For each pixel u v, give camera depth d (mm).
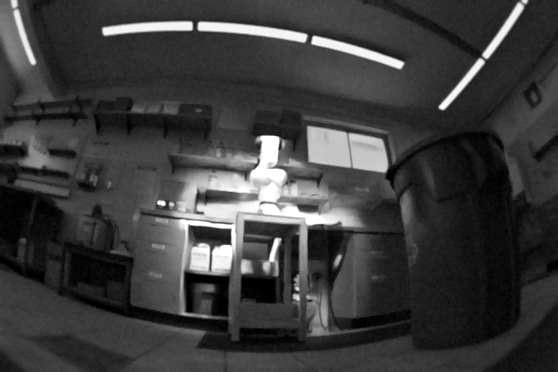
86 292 1584
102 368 415
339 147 3421
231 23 2416
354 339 1334
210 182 2647
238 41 2713
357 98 3512
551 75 1615
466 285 691
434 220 886
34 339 341
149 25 2295
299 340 1338
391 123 3678
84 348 509
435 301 780
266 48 2813
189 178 2736
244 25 2439
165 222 1908
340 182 3052
